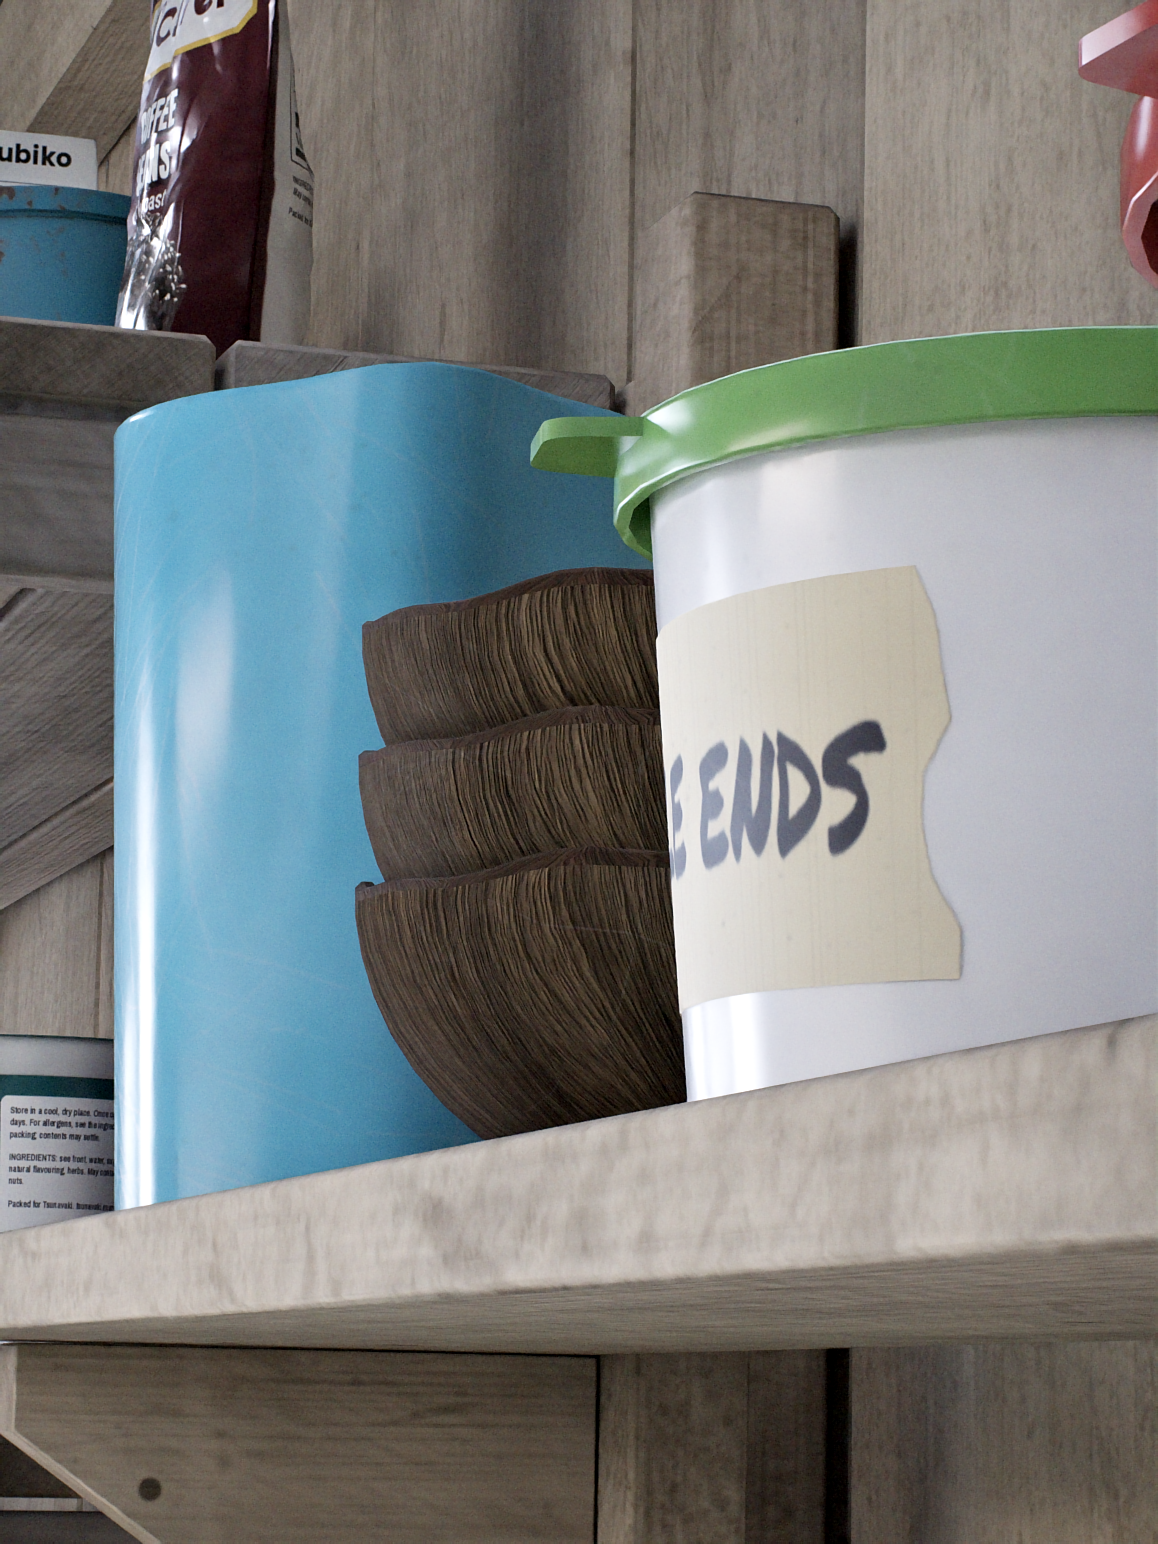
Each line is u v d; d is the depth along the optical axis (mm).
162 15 1438
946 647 540
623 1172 501
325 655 896
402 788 733
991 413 534
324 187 1809
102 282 1580
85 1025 2184
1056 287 1068
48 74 2160
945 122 1146
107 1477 1031
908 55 1175
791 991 553
